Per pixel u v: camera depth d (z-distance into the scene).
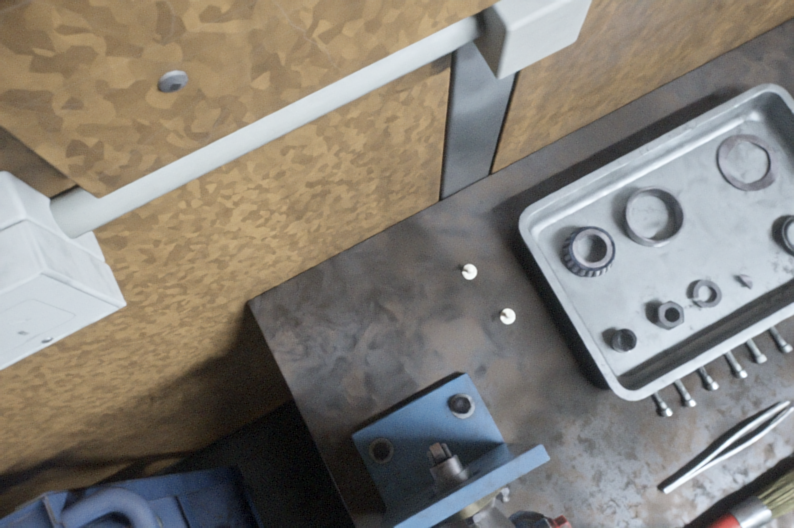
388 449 0.573
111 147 0.245
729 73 0.661
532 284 0.620
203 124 0.261
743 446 0.578
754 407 0.594
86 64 0.203
